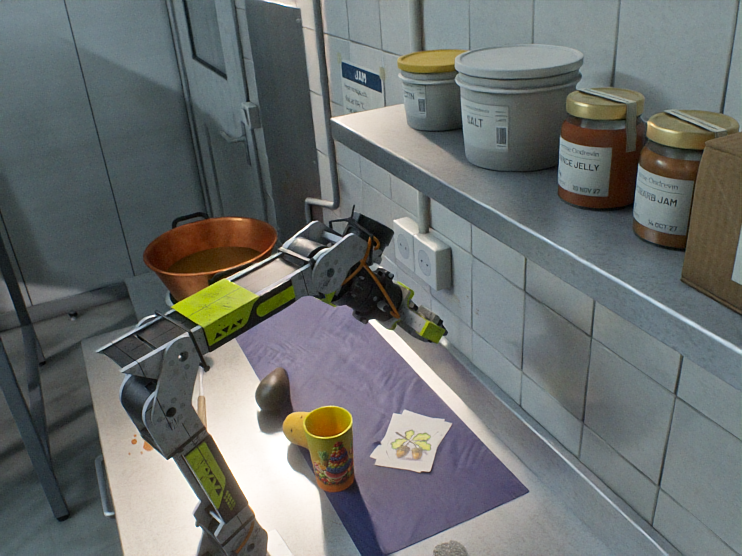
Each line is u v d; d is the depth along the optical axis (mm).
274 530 1084
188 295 1959
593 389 990
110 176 3378
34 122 3131
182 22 2968
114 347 725
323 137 1736
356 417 1333
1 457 2599
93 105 3212
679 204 537
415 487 1162
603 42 793
